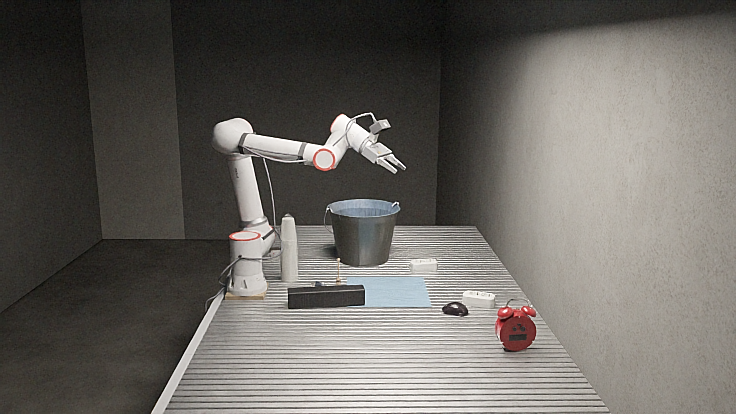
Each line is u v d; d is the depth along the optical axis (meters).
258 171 5.987
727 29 1.294
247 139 2.222
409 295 2.385
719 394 1.315
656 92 1.600
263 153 2.223
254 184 2.425
